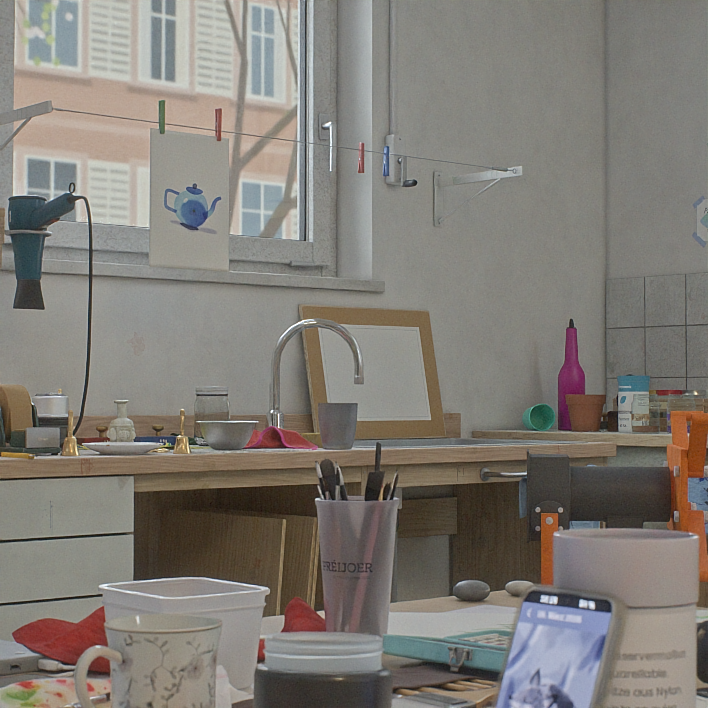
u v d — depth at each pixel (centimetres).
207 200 349.3
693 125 459.0
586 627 86.3
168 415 373.9
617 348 478.2
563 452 382.3
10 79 364.6
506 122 455.4
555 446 380.4
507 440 412.3
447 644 143.5
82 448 341.3
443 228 438.2
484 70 449.9
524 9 461.3
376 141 422.6
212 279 384.3
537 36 464.7
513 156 457.1
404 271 428.4
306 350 401.5
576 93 475.5
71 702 124.9
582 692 84.8
